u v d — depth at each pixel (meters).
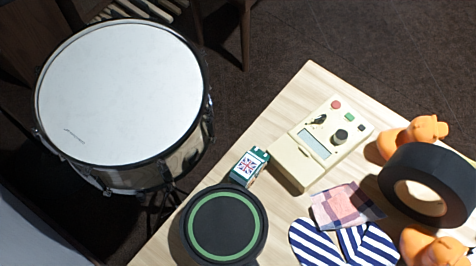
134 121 0.828
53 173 1.633
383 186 0.641
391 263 0.628
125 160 0.802
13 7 1.487
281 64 1.806
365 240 0.644
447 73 1.776
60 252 1.039
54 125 0.829
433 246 0.572
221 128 1.715
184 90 0.848
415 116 1.715
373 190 0.680
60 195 1.623
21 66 1.655
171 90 0.849
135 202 1.621
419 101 1.737
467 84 1.758
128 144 0.813
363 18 1.874
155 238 0.662
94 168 0.797
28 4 1.530
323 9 1.894
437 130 0.615
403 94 1.748
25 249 0.742
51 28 1.677
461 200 0.539
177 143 0.801
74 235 1.585
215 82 1.784
